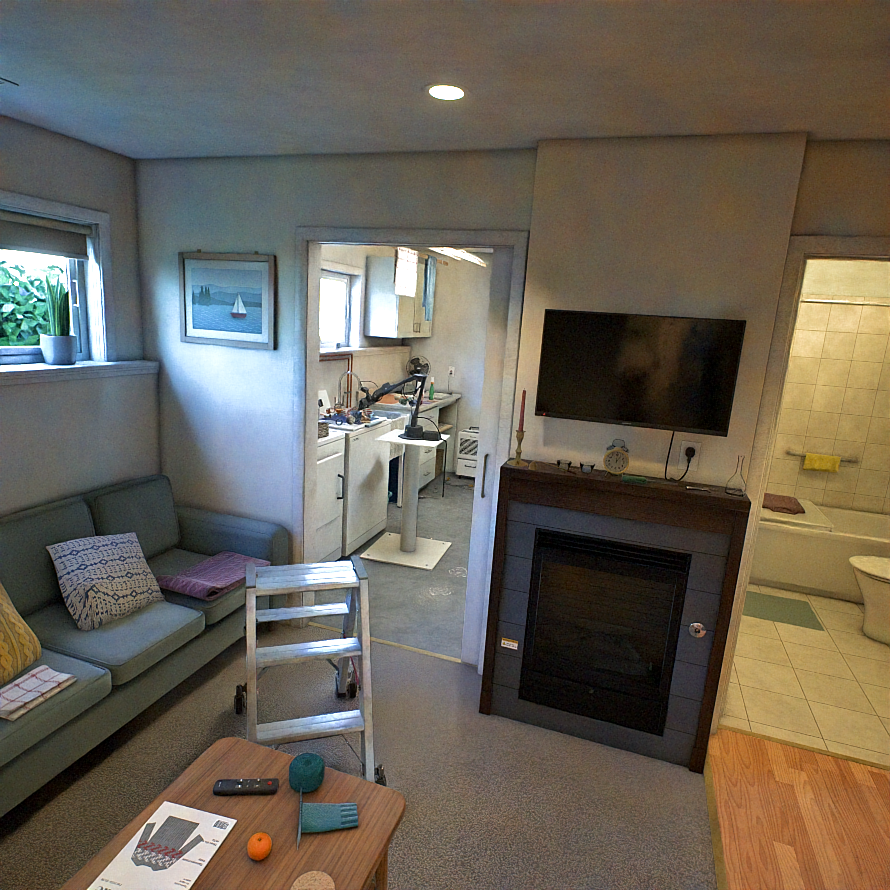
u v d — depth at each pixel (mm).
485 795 2194
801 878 1940
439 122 2184
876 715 2823
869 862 2017
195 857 1398
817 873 1962
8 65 1904
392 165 2643
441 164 2572
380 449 4515
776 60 1527
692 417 2251
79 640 2251
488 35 1494
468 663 3027
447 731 2521
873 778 2410
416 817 2078
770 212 2108
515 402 2530
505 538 2483
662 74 1654
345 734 2464
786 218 2096
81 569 2355
